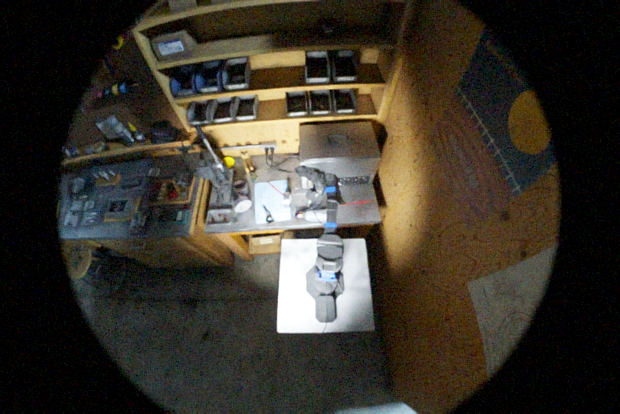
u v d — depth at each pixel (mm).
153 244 1379
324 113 1133
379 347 1684
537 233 443
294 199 1429
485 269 632
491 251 606
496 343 555
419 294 1090
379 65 1027
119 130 1179
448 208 823
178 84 985
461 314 748
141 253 1540
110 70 923
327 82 984
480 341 634
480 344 632
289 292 1136
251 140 1504
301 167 922
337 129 1326
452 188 787
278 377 1600
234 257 2067
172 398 1493
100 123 1181
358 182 1388
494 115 552
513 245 522
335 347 1699
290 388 1560
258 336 1752
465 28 588
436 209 908
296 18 867
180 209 1325
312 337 1741
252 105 1191
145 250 1467
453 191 782
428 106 896
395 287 1426
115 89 965
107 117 1172
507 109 502
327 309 1042
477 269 669
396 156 1289
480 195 644
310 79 956
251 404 1503
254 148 1573
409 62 1005
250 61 1022
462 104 682
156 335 1744
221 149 1525
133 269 2036
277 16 854
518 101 459
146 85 1046
